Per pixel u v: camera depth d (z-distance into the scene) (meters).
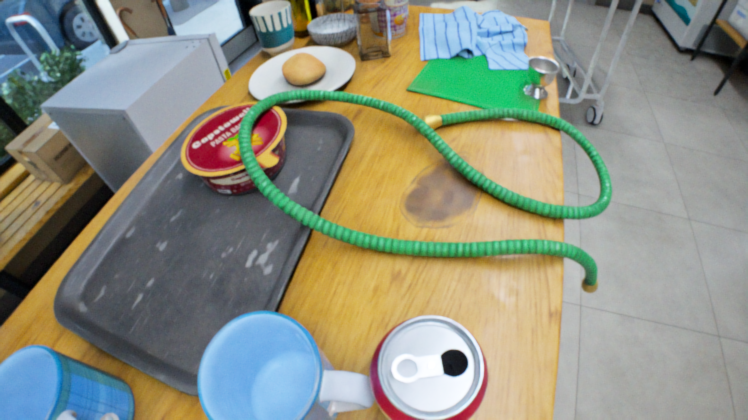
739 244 1.258
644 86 2.115
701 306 1.114
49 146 1.162
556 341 0.270
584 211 0.343
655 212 1.428
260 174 0.347
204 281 0.337
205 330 0.302
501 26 0.612
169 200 0.419
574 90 2.114
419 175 0.412
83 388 0.209
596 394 0.987
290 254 0.333
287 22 0.603
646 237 1.349
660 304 1.149
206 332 0.300
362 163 0.433
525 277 0.314
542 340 0.273
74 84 0.974
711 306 1.107
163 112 0.928
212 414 0.178
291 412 0.249
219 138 0.407
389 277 0.329
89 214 1.709
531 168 0.404
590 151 0.417
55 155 1.192
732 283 1.151
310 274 0.338
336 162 0.406
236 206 0.401
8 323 0.317
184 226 0.388
